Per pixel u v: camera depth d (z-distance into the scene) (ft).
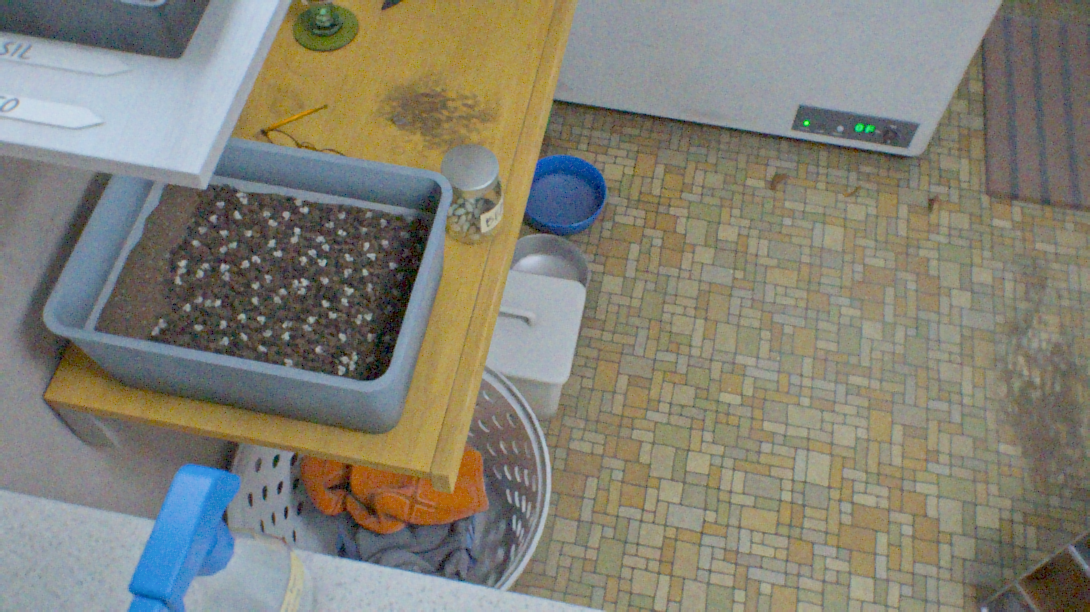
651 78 6.608
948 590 5.433
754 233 6.571
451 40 4.025
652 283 6.369
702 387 6.013
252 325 3.065
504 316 5.463
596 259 6.453
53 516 2.662
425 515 4.866
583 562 5.479
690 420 5.905
